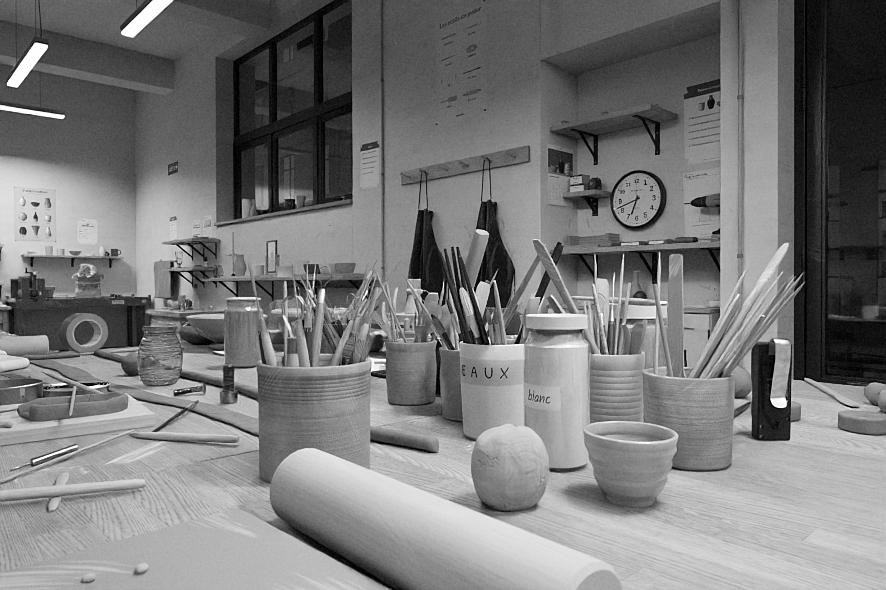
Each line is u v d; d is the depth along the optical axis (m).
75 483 0.641
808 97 2.344
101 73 6.163
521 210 3.149
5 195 6.736
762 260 2.304
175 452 0.758
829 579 0.430
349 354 0.638
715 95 2.734
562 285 0.790
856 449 0.763
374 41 4.040
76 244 7.204
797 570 0.443
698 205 2.698
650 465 0.552
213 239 5.767
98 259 7.362
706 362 0.741
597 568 0.316
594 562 0.318
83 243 7.252
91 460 0.724
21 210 6.835
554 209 3.139
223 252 5.771
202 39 6.084
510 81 3.194
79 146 7.218
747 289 2.345
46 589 0.377
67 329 1.804
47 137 6.999
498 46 3.252
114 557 0.422
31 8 5.377
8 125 6.750
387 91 3.944
